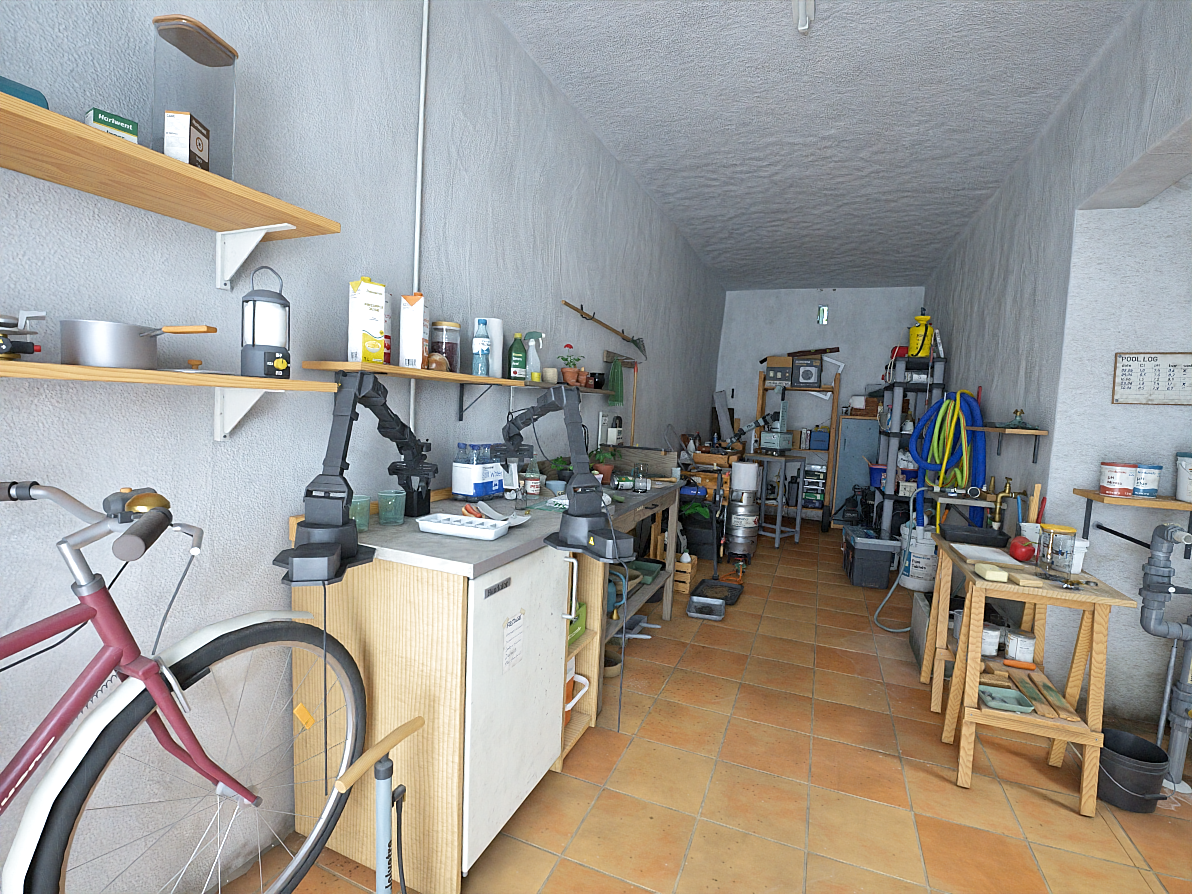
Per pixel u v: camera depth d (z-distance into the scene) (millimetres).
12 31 893
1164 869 1523
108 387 1082
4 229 914
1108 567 2370
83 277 1026
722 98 2709
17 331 773
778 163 3379
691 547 4801
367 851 1445
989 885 1469
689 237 4978
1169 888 1455
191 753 907
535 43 2354
